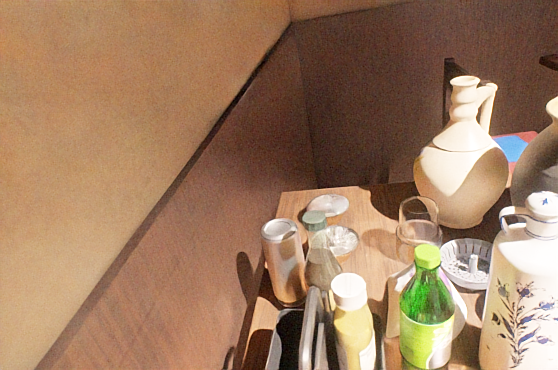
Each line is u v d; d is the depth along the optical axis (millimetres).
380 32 1940
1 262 261
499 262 408
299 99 1923
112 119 403
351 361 448
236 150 776
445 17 1861
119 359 352
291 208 947
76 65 354
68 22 348
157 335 421
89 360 313
